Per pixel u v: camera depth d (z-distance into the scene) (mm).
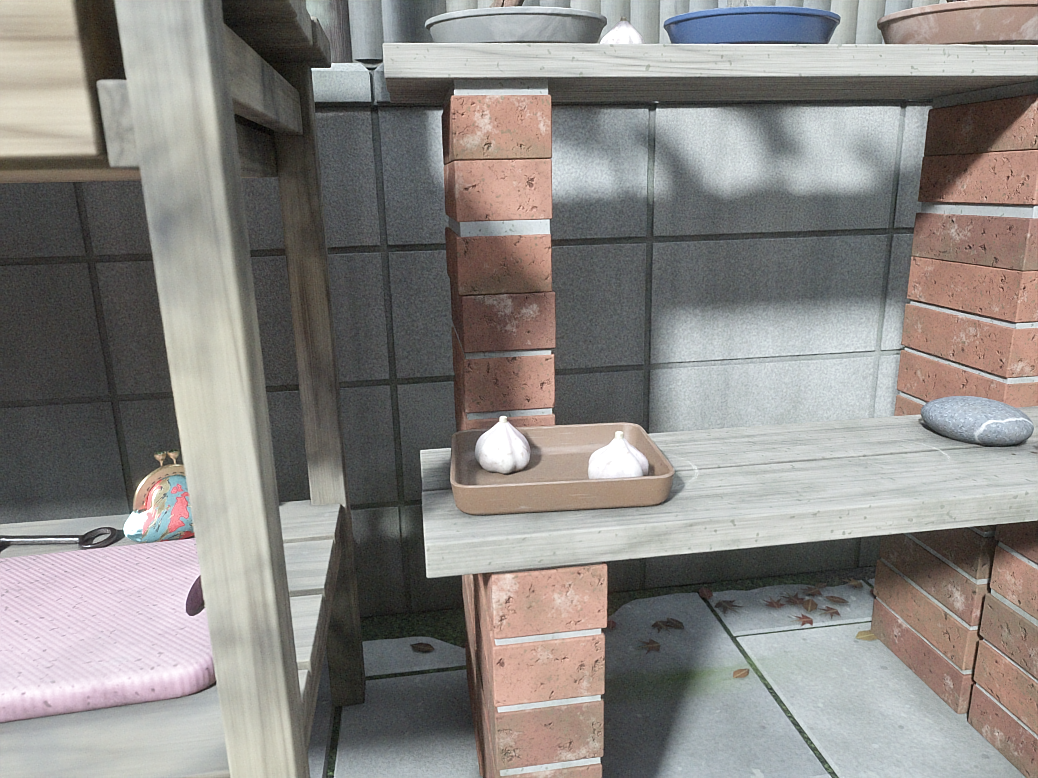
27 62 388
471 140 720
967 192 920
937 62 759
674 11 1100
